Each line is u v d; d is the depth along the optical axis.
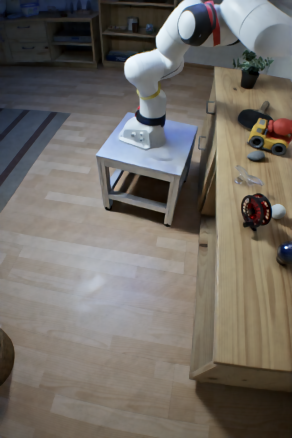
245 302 0.558
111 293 1.101
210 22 0.569
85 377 0.893
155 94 0.956
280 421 0.805
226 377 0.690
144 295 1.100
